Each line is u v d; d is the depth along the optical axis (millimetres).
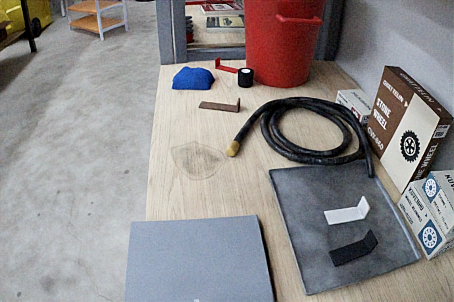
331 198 557
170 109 789
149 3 2755
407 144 531
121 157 936
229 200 556
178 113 775
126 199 803
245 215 503
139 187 840
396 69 566
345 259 445
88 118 1110
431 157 493
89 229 716
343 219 510
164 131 715
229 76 941
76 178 857
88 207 773
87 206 775
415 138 503
